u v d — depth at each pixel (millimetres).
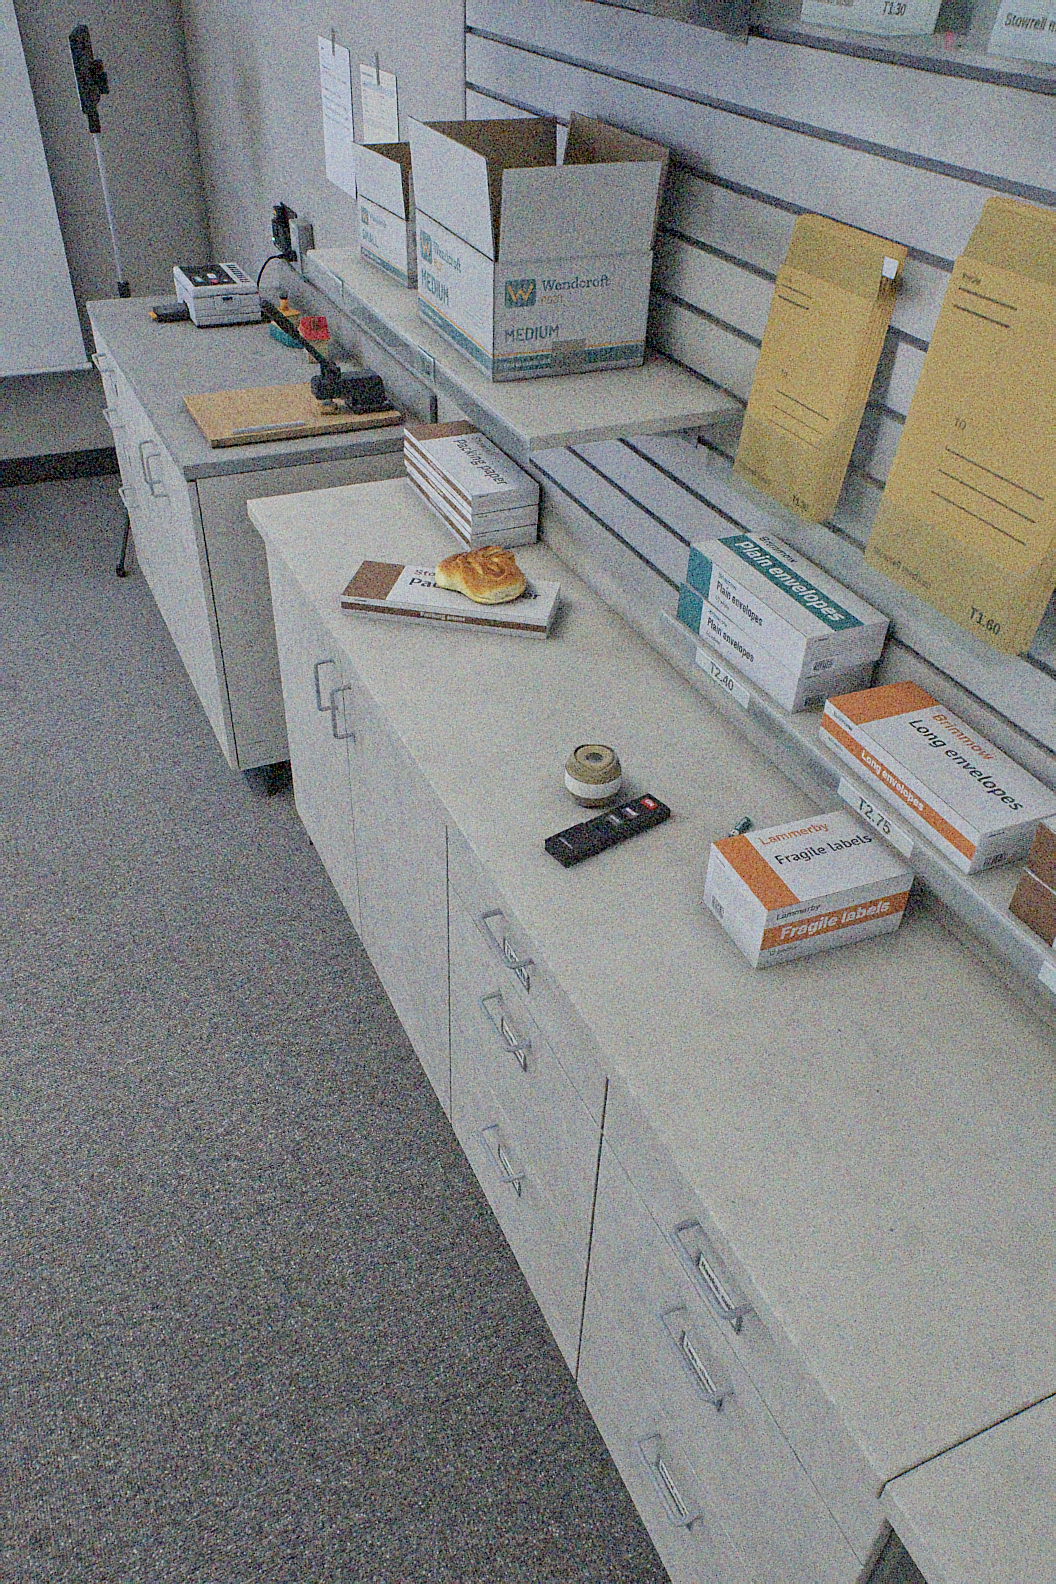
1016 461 1080
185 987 2446
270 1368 1835
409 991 2121
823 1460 1056
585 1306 1595
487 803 1558
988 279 1078
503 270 1473
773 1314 1018
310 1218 2037
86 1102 2215
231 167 3673
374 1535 1660
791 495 1367
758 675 1408
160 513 2927
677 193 1541
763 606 1362
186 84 3895
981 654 1239
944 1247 1069
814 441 1318
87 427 4353
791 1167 1129
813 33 1258
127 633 3563
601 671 1827
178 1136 2161
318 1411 1787
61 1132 2162
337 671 2045
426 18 2153
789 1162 1133
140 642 3524
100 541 4036
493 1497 1701
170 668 3415
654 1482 1395
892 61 1184
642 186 1472
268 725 2838
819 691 1369
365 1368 1839
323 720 2245
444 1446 1753
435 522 2230
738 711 1696
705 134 1461
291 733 2579
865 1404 958
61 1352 1849
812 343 1298
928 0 1061
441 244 1614
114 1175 2094
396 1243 2004
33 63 3704
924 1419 950
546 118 1683
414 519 2238
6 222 3834
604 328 1567
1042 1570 871
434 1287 1944
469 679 1798
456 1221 2039
